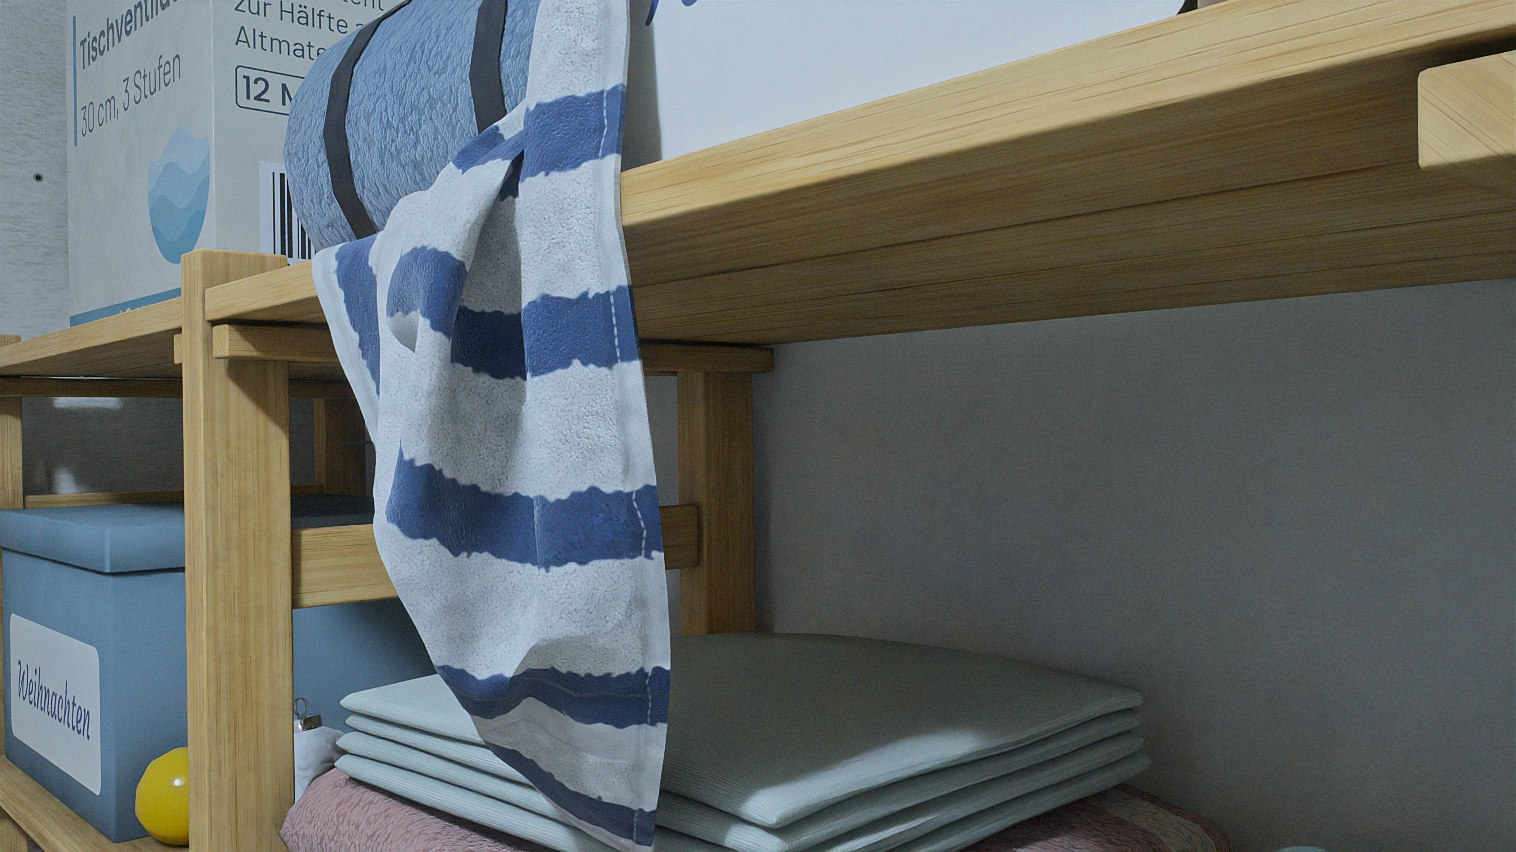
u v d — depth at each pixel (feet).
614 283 1.138
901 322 2.171
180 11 2.911
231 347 1.930
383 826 1.777
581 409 1.156
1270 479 1.930
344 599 2.150
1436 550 1.752
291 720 2.071
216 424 1.996
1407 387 1.778
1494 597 1.697
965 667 1.932
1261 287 1.694
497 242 1.219
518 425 1.226
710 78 1.128
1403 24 0.626
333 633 3.059
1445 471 1.742
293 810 1.991
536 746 1.305
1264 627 1.940
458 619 1.189
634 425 1.152
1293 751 1.908
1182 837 1.737
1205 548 2.012
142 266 3.122
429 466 1.151
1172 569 2.056
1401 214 1.114
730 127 1.107
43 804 3.027
